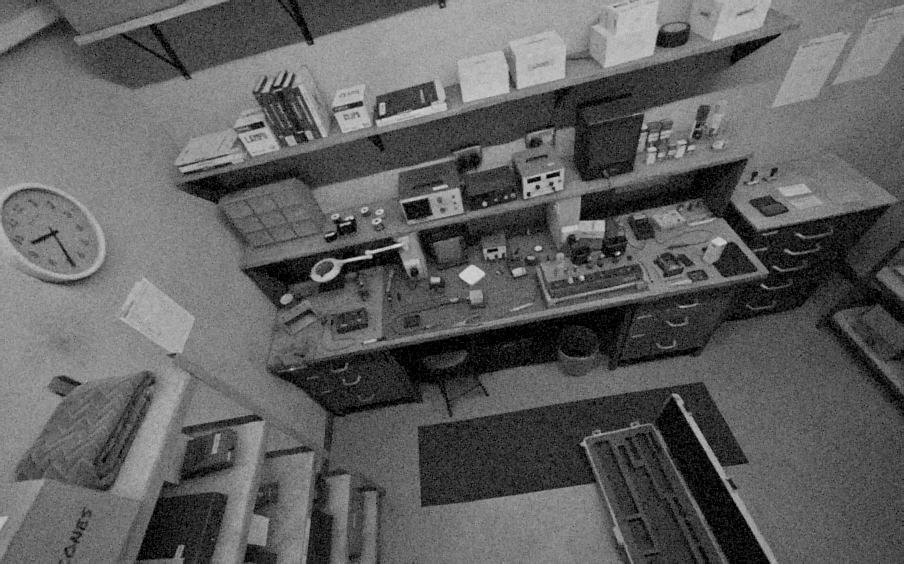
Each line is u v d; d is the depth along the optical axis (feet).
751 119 6.505
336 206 7.149
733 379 7.972
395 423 8.912
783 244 6.746
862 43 5.694
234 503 4.014
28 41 4.085
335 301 7.562
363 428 9.000
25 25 3.928
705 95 6.112
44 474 2.934
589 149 5.728
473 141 6.379
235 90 5.462
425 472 8.084
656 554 6.374
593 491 7.258
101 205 4.530
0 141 3.649
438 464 8.130
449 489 7.783
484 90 5.068
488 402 8.760
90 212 4.229
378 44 5.174
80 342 3.996
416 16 4.967
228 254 6.674
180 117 5.682
